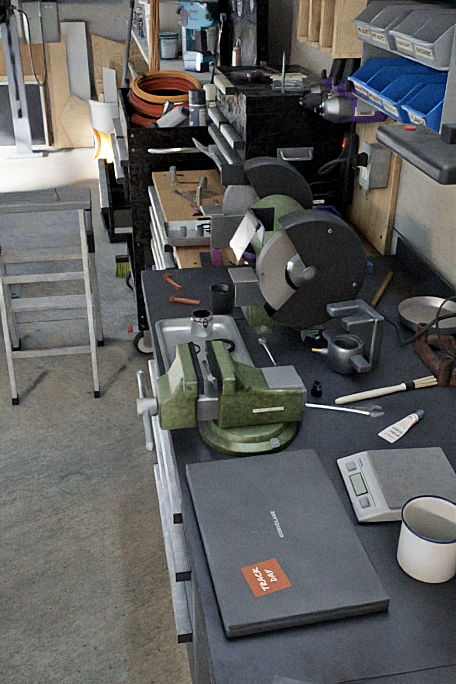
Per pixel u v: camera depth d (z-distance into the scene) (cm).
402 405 131.2
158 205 251.4
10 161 602.1
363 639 87.5
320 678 82.9
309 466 111.9
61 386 303.8
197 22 364.3
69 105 627.5
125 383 306.1
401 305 160.0
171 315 161.5
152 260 354.6
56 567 217.1
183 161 279.5
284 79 211.9
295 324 143.1
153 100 315.6
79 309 366.1
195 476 109.6
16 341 323.7
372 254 203.6
